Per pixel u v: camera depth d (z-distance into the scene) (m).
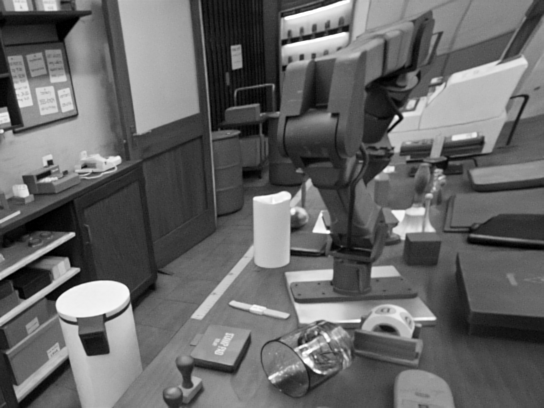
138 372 1.817
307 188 1.435
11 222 1.853
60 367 2.330
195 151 3.372
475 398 0.542
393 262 0.885
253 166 5.018
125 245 2.601
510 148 1.397
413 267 0.852
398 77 0.679
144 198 2.697
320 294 0.782
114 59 2.571
